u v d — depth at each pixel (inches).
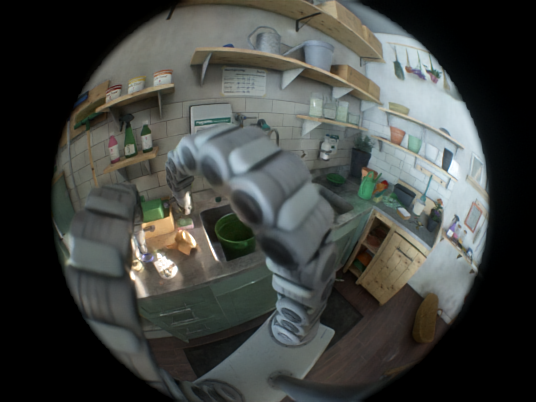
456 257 28.32
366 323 41.97
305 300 10.93
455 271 27.26
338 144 61.52
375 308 46.97
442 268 35.31
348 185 58.78
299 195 8.36
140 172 30.22
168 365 22.91
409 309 40.86
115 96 14.43
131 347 2.28
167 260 22.92
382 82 44.72
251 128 9.66
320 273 9.24
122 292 3.57
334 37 32.26
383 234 57.75
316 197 9.20
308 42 27.52
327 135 52.76
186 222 33.03
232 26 21.22
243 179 7.52
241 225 41.10
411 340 26.19
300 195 8.41
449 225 33.70
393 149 53.68
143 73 18.47
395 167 55.22
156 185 34.21
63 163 11.31
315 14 19.26
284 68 32.20
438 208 36.35
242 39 25.13
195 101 29.75
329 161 63.50
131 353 2.12
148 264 23.28
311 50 28.88
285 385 6.24
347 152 67.31
